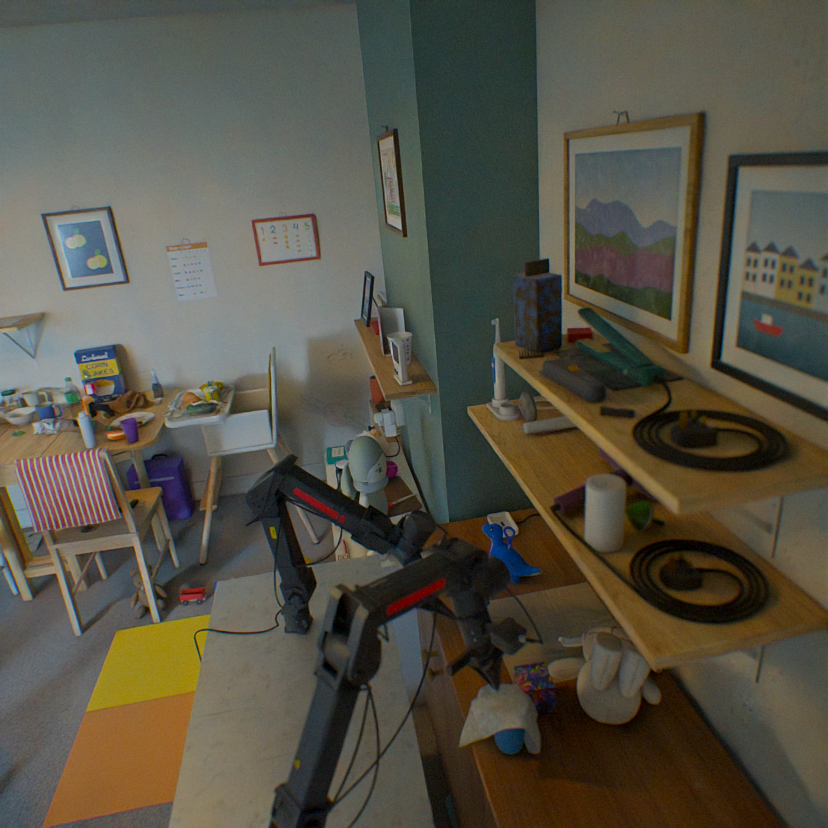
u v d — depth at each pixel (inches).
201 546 129.07
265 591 62.77
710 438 31.36
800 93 28.63
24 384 131.76
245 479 148.21
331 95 122.92
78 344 130.91
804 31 27.83
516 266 64.42
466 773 51.61
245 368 139.29
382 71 73.33
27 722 88.97
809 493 31.92
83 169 119.57
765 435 31.87
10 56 110.93
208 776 43.55
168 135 120.20
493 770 42.09
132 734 85.39
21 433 116.94
